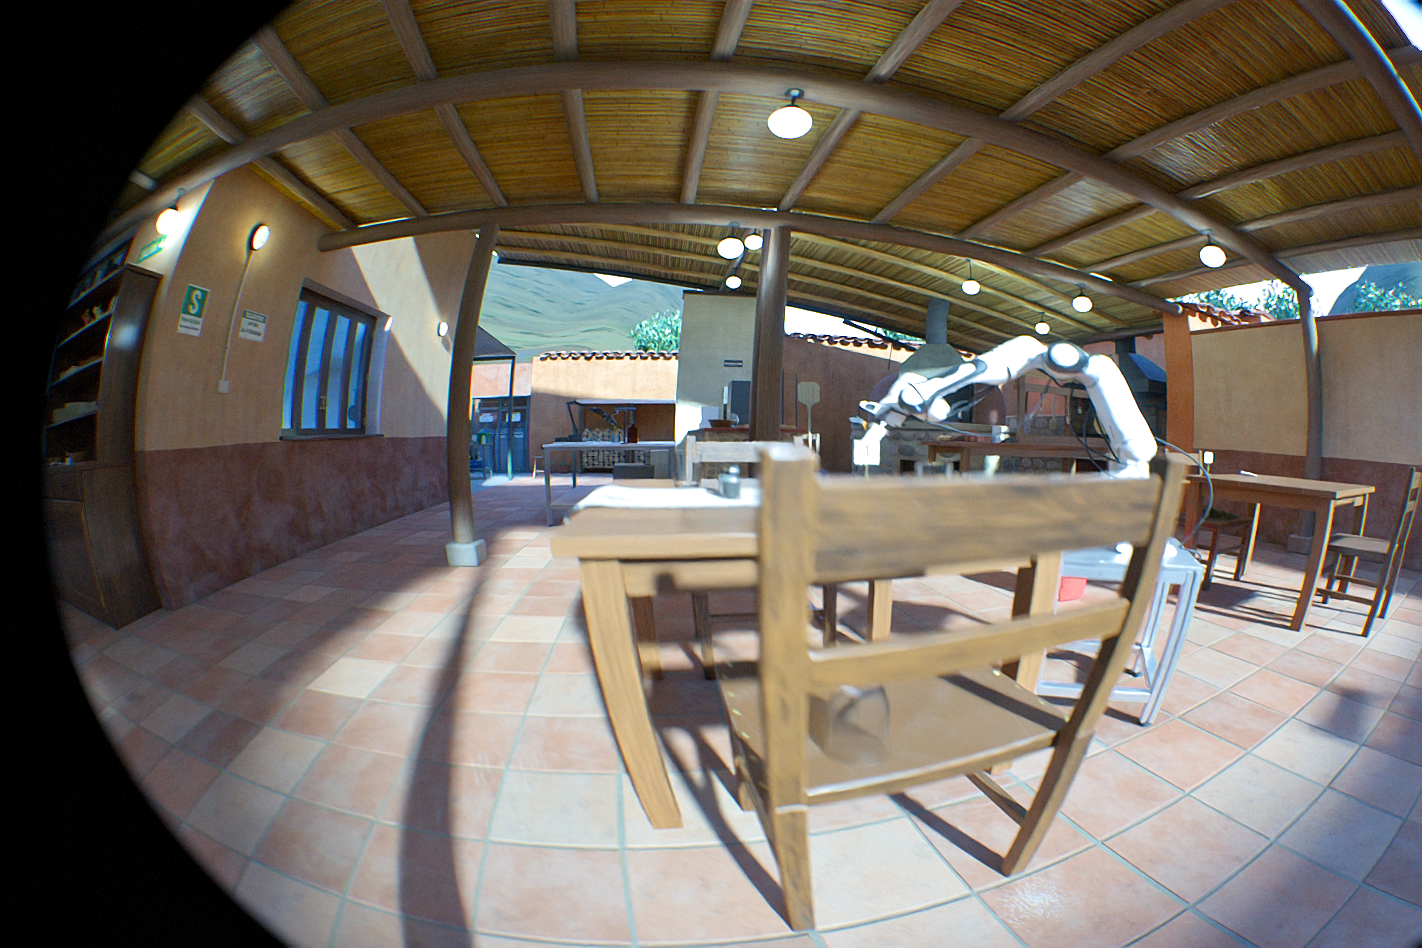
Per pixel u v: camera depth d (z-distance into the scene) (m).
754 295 6.144
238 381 1.238
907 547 0.367
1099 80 1.199
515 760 0.816
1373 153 0.895
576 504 3.755
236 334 1.125
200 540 0.942
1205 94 1.083
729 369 6.204
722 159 2.133
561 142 1.679
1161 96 1.196
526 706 1.080
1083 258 3.474
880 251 4.591
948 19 0.948
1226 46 0.698
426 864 0.365
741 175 2.359
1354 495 1.626
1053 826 0.710
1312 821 0.467
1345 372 2.555
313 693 0.743
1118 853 0.581
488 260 2.206
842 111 1.628
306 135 0.588
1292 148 1.205
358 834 0.345
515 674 1.254
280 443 1.730
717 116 1.678
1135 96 1.246
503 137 1.473
